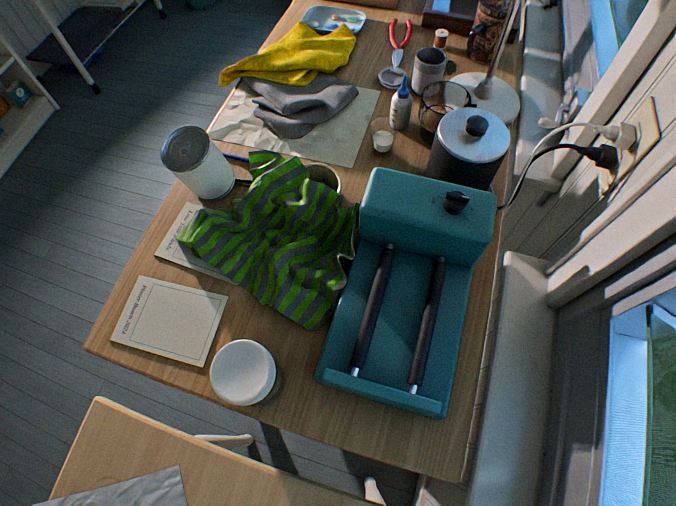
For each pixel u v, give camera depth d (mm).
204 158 528
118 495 432
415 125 695
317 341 520
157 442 464
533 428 449
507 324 511
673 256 304
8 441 1114
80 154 1682
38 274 1400
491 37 709
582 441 378
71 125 1777
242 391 400
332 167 656
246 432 1132
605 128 405
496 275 904
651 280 341
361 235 516
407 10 869
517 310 520
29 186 1609
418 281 502
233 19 2120
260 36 2026
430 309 457
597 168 495
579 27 711
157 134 1713
